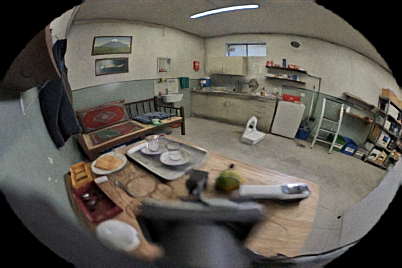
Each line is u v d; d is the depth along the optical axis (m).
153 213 0.071
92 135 1.346
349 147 1.302
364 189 0.494
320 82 1.520
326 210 0.567
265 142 1.973
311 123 2.075
